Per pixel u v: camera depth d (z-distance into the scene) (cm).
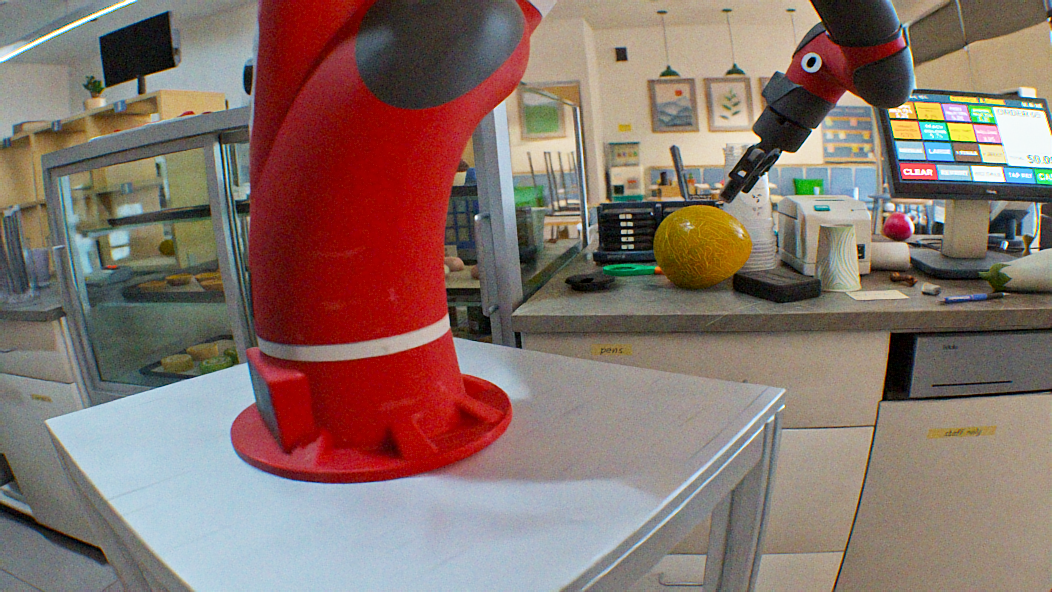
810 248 98.3
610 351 89.5
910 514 84.1
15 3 291.9
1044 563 78.9
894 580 87.6
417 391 42.1
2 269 130.8
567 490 35.9
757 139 703.0
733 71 608.5
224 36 475.3
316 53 37.3
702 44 687.3
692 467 37.2
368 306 39.3
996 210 120.5
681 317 83.7
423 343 42.5
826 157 685.4
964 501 81.1
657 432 42.9
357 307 39.1
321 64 36.7
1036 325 73.5
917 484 82.6
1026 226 297.4
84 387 127.2
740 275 92.9
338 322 39.1
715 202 128.2
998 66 325.9
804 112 77.7
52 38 417.4
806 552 90.8
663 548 34.9
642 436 42.5
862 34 56.3
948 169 89.1
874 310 77.1
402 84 35.1
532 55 666.8
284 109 37.9
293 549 30.3
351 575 28.1
